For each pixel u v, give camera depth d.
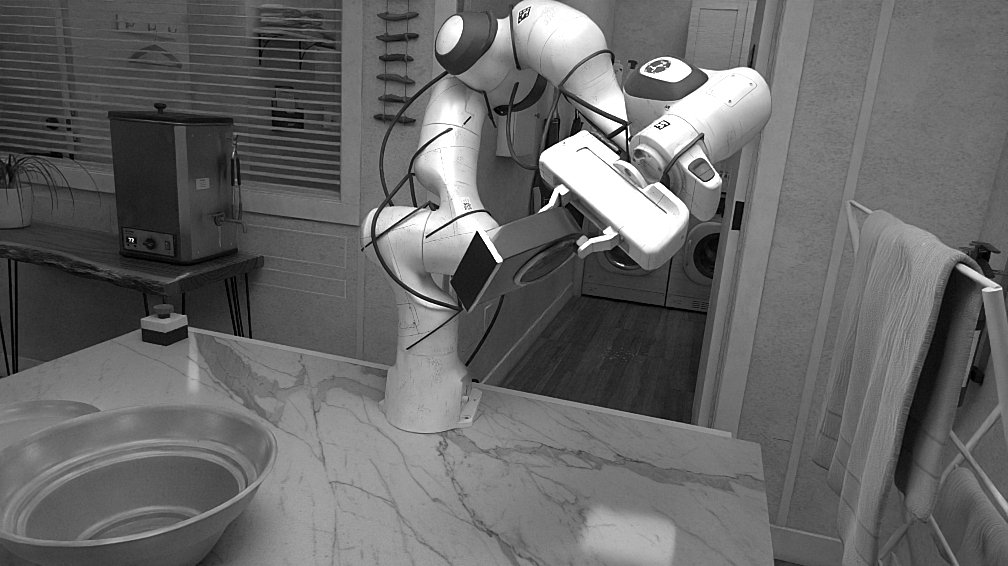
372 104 2.195
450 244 1.113
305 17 4.731
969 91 1.711
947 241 1.803
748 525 0.994
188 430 0.949
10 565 0.804
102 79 4.000
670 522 0.987
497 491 1.033
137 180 2.135
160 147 2.080
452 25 1.089
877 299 0.803
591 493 1.047
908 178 1.796
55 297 2.809
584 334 4.145
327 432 1.174
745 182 2.020
